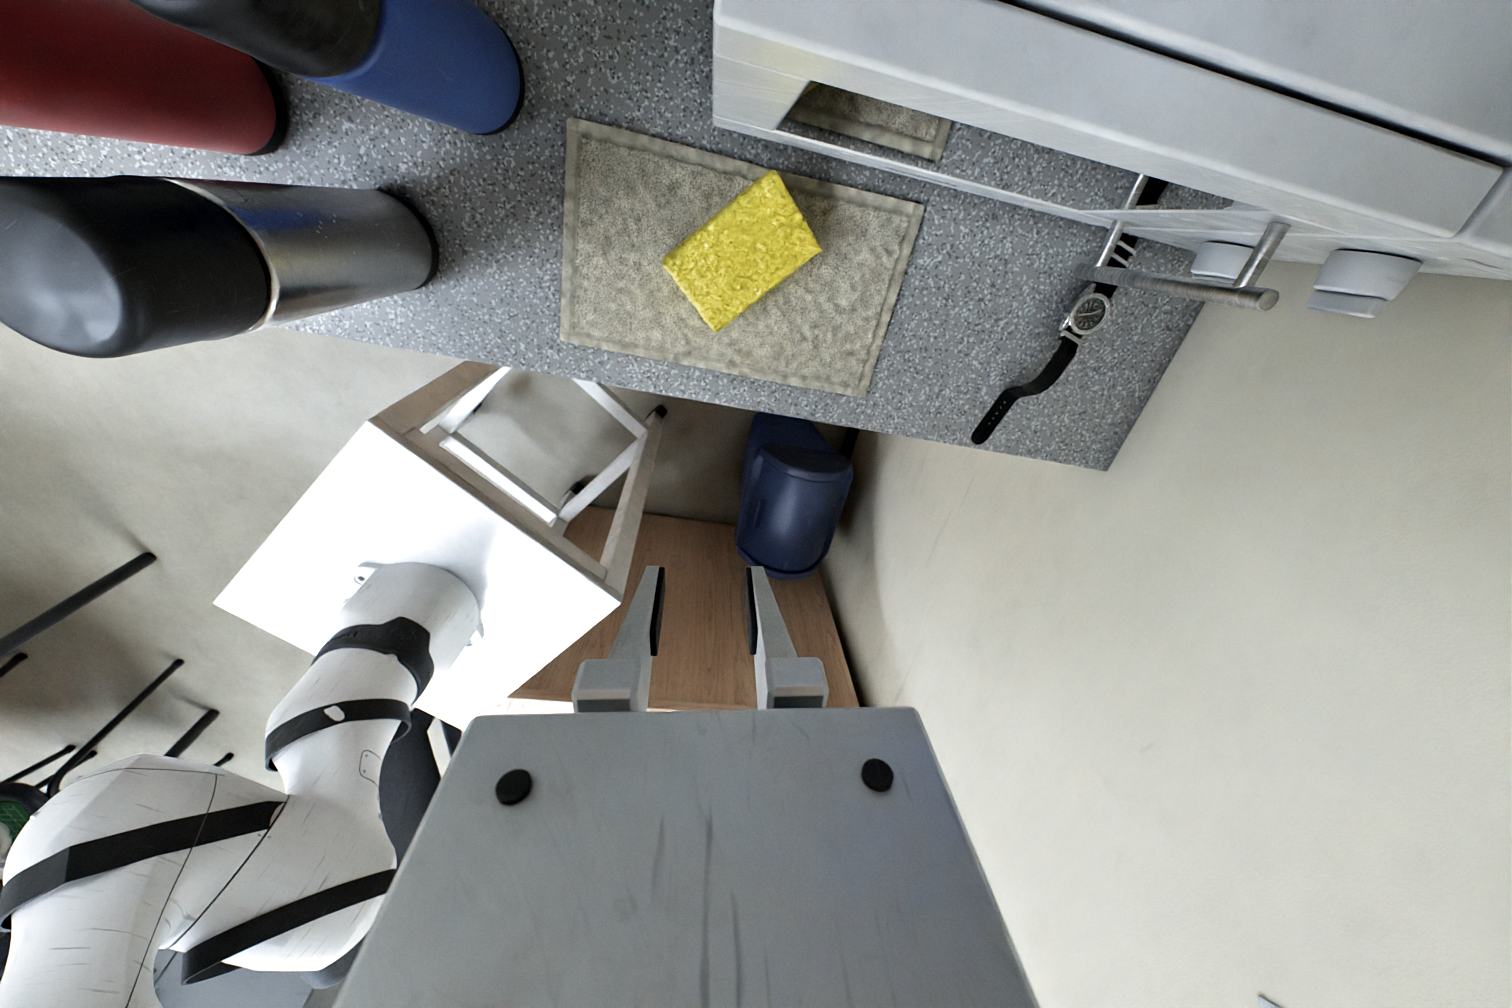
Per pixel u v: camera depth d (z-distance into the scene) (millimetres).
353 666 560
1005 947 78
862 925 79
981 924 80
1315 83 203
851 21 185
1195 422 506
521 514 708
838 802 96
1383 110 210
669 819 91
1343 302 321
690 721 109
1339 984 352
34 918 342
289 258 285
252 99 359
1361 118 218
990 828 706
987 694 752
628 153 417
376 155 409
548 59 389
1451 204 230
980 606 798
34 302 211
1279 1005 381
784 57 203
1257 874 405
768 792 97
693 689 1060
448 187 423
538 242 446
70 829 361
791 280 472
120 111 288
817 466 1124
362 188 419
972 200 455
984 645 775
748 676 1120
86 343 220
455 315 469
